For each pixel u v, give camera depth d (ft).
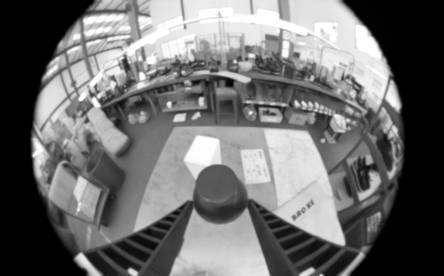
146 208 0.707
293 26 2.525
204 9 13.938
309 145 1.026
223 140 1.204
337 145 3.580
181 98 5.601
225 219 0.220
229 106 6.472
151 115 6.850
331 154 3.323
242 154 1.047
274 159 0.970
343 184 1.754
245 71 3.649
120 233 1.768
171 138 1.299
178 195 0.809
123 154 4.437
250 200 0.286
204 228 0.619
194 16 15.804
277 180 0.820
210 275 0.331
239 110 6.080
